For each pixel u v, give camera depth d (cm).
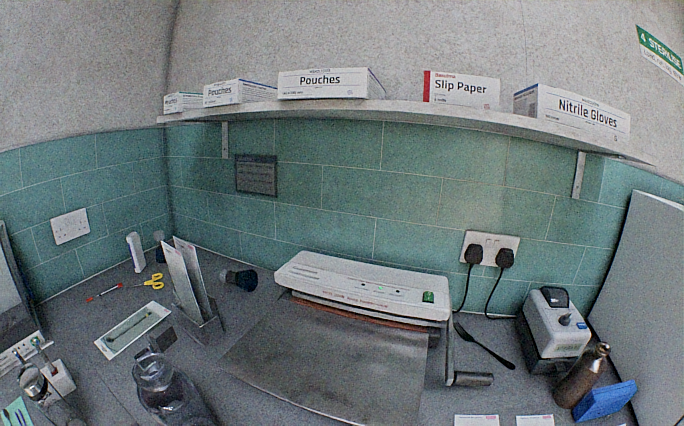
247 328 52.8
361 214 64.3
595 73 35.1
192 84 73.7
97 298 47.4
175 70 75.3
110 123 58.9
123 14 47.8
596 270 45.0
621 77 31.3
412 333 48.1
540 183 47.6
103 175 59.5
